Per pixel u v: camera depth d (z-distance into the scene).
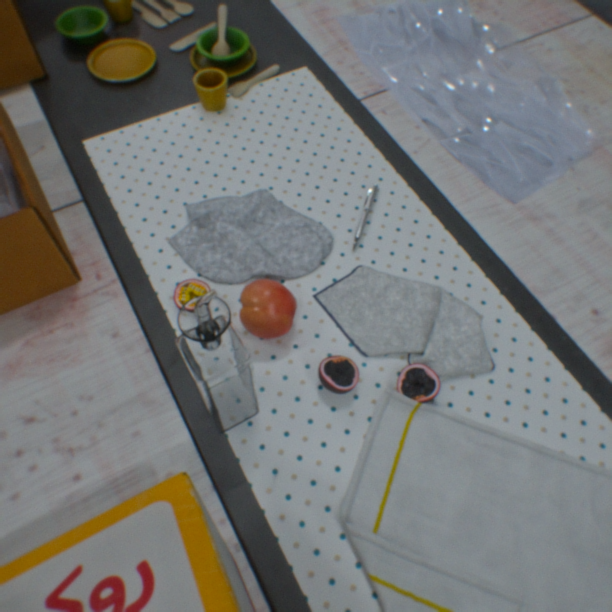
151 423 0.681
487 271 0.812
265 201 0.831
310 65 1.050
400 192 0.886
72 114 0.965
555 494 0.645
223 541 0.555
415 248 0.828
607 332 0.763
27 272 0.717
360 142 0.943
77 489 0.639
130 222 0.841
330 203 0.870
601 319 0.774
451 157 0.932
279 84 1.016
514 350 0.743
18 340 0.736
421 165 0.921
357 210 0.864
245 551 0.636
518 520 0.629
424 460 0.662
